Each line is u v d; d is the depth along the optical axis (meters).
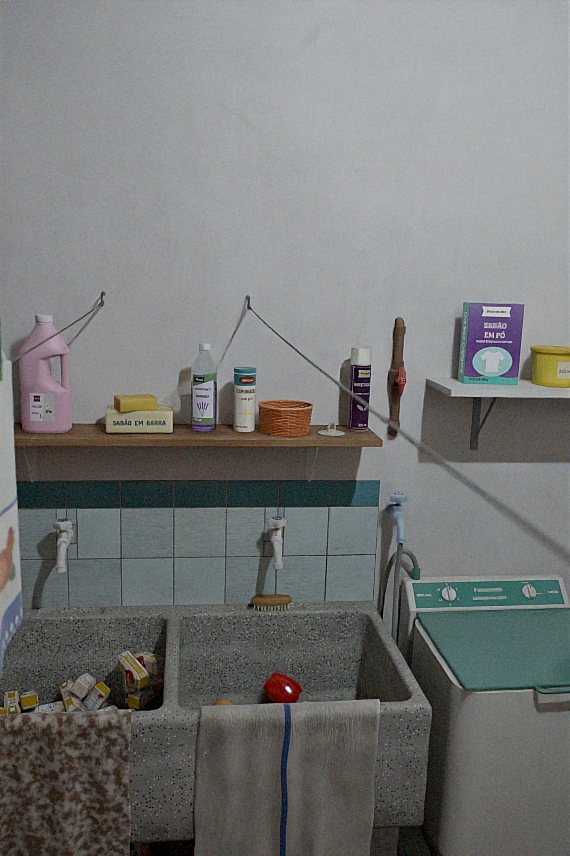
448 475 2.317
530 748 1.897
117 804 1.725
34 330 1.973
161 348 2.138
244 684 2.287
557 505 2.382
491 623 2.184
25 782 1.686
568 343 2.282
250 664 2.277
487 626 2.164
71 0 1.939
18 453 2.146
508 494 2.354
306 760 1.764
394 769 1.803
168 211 2.069
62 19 1.945
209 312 2.135
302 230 2.123
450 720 1.911
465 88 2.102
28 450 2.143
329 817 1.802
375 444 2.060
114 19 1.960
